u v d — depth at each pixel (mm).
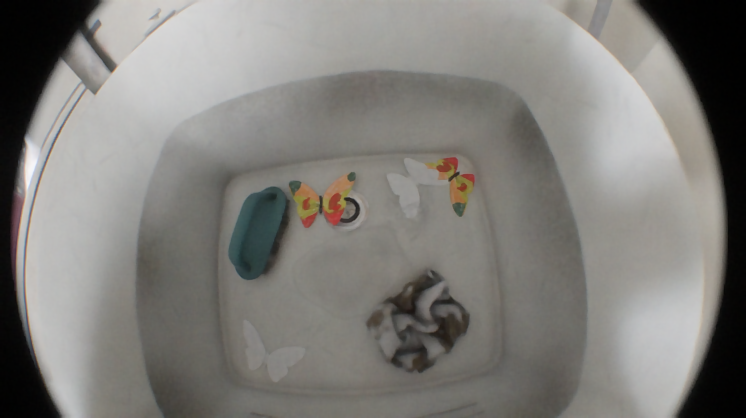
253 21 103
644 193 60
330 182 351
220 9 74
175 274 211
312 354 287
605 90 68
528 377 194
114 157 100
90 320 57
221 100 187
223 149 277
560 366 148
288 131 276
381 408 226
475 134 300
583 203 139
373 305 305
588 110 100
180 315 205
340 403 243
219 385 227
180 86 138
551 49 104
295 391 268
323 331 296
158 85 117
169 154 198
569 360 137
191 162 248
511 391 193
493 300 303
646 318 50
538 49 118
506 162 262
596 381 86
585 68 78
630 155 68
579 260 148
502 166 274
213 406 178
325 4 105
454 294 307
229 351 282
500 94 210
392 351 244
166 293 188
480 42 141
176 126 189
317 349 289
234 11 83
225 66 143
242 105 207
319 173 355
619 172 86
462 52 160
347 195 344
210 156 278
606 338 94
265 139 282
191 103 171
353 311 303
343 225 332
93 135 58
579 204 144
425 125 290
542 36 99
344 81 205
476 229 331
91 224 77
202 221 282
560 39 84
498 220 302
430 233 330
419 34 144
